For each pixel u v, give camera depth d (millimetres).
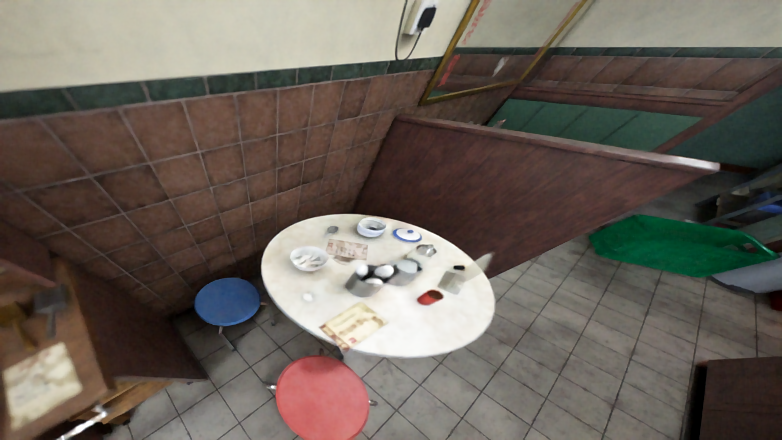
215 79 554
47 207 559
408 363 1149
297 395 706
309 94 733
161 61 475
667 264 1537
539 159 833
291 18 547
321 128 876
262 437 942
